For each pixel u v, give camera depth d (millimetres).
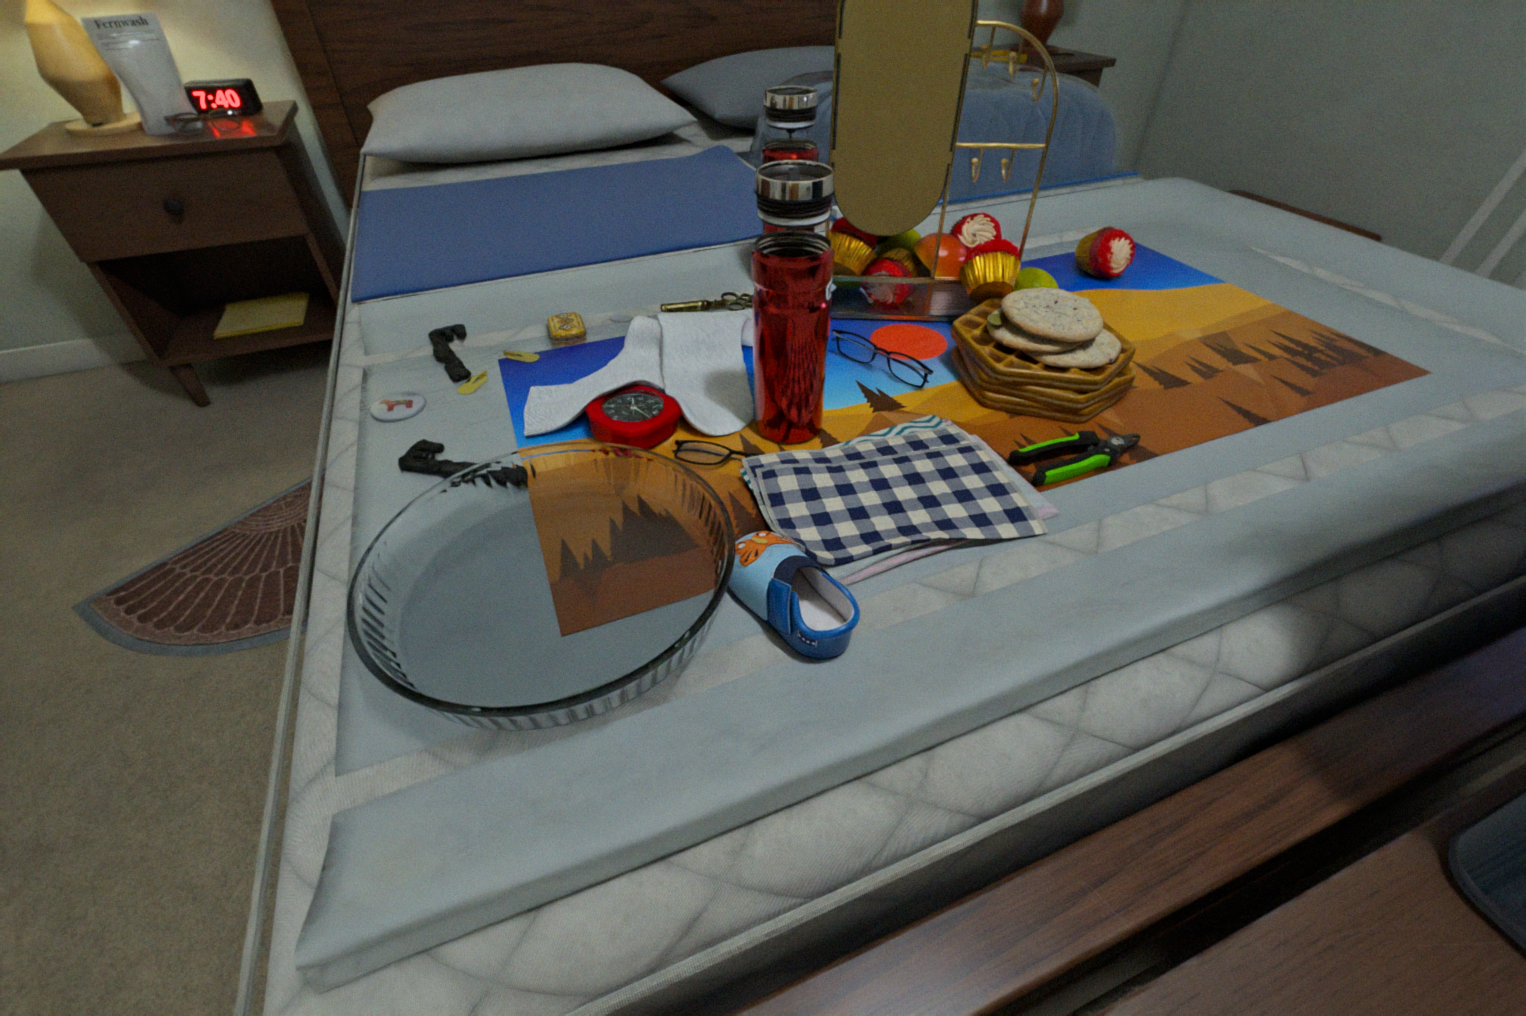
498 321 912
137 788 974
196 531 1383
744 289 982
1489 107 1824
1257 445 687
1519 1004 384
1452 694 563
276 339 1693
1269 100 2307
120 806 955
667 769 432
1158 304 926
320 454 734
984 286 796
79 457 1577
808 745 444
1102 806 515
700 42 1910
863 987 413
